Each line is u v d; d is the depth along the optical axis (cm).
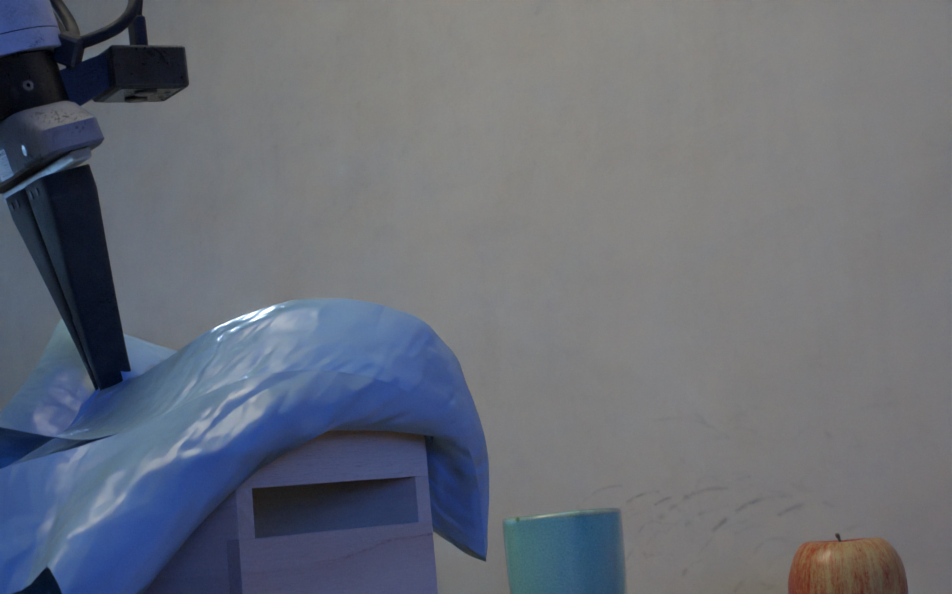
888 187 121.1
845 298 124.4
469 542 90.8
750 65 132.5
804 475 127.8
